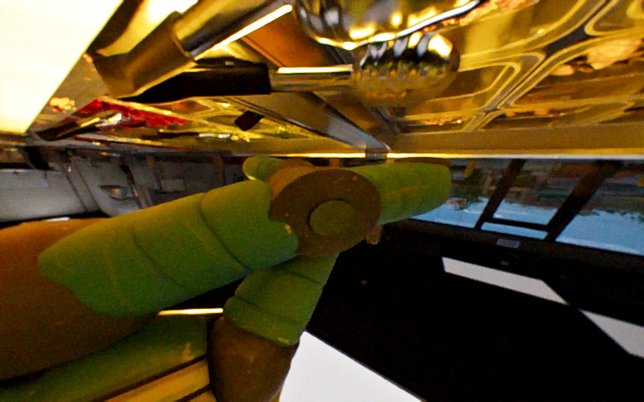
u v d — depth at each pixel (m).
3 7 0.065
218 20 0.056
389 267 2.556
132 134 0.569
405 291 2.057
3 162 1.410
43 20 0.070
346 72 0.113
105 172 2.924
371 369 1.222
